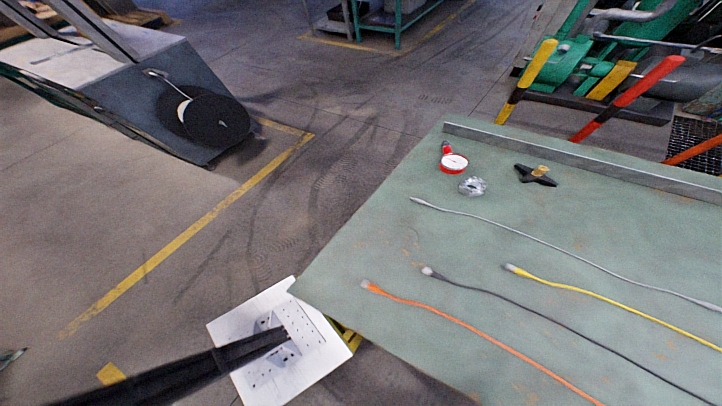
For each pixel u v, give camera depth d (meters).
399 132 1.786
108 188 1.672
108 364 1.087
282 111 2.018
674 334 0.348
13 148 1.984
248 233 1.406
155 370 0.330
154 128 1.260
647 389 0.318
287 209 1.479
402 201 0.502
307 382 0.642
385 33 2.663
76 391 1.039
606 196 0.477
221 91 1.430
